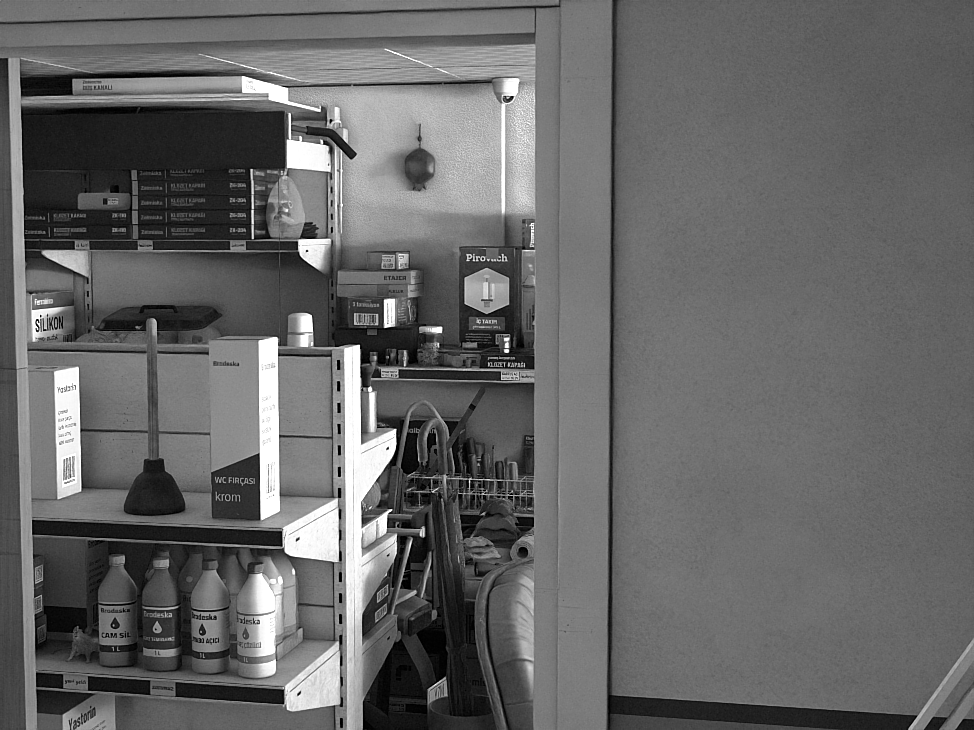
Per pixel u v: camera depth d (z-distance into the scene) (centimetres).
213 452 338.3
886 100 190.8
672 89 196.4
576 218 199.2
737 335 197.2
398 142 584.7
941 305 191.4
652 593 202.4
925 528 194.1
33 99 541.6
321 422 365.3
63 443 365.0
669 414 199.9
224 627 341.5
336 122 582.0
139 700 381.7
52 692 368.1
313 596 369.4
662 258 198.4
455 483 572.8
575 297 200.1
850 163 192.4
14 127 233.3
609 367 200.0
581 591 203.2
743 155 195.1
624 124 198.0
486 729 408.6
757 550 198.9
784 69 193.1
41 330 586.7
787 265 195.1
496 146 576.7
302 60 503.8
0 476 237.4
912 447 193.6
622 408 201.2
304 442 366.6
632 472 201.6
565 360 201.1
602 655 203.3
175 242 562.2
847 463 195.5
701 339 198.2
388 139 585.4
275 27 206.6
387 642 407.7
